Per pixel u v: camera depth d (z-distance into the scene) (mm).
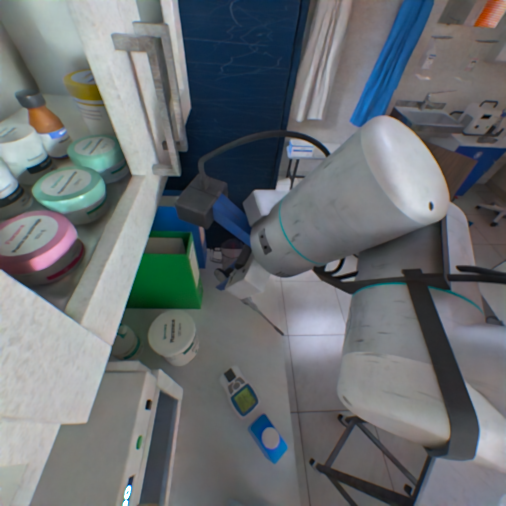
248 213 303
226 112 559
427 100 2206
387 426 174
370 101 2174
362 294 206
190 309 795
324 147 227
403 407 138
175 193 703
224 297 831
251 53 473
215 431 594
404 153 167
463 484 557
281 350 730
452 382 135
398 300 177
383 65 1968
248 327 769
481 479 565
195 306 777
